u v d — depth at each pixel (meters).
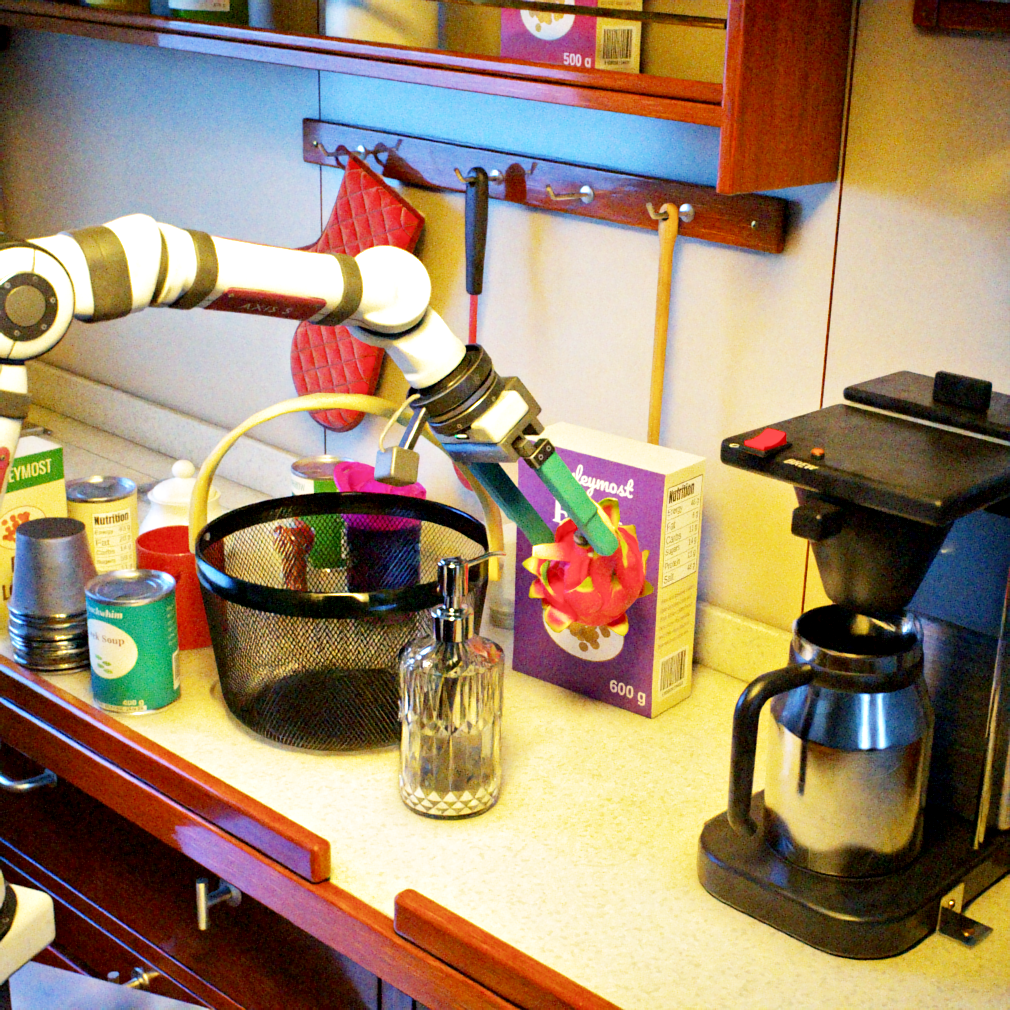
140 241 0.999
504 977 1.048
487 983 1.061
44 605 1.447
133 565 1.644
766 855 1.180
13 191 2.197
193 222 1.952
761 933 1.147
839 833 1.139
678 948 1.124
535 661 1.512
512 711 1.452
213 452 1.362
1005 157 1.257
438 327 1.176
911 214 1.322
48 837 1.510
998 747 1.204
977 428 1.142
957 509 1.018
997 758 1.207
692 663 1.569
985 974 1.115
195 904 1.364
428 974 1.099
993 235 1.279
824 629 1.187
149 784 1.286
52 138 2.106
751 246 1.415
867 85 1.320
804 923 1.129
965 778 1.230
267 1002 1.326
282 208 1.837
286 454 1.917
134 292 1.004
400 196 1.647
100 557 1.615
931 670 1.227
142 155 1.987
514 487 1.291
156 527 1.686
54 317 0.958
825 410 1.182
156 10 1.902
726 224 1.426
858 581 1.098
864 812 1.133
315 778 1.319
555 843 1.245
